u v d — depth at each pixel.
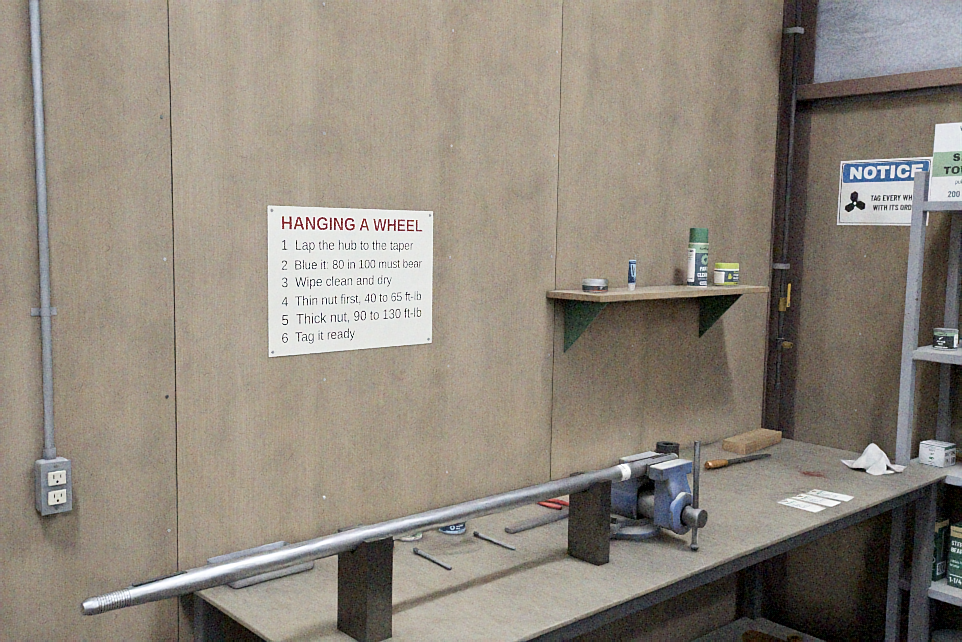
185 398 2.108
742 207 3.531
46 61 1.854
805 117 3.793
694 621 3.563
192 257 2.089
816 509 2.686
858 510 2.718
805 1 3.768
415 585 2.060
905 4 3.494
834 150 3.721
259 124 2.169
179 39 2.027
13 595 1.904
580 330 2.878
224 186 2.125
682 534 2.335
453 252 2.597
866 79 3.561
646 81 3.088
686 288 3.109
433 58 2.490
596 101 2.934
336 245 2.336
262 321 2.220
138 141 1.987
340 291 2.356
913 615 3.207
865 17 3.605
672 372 3.330
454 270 2.605
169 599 2.127
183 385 2.102
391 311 2.469
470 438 2.703
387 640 1.785
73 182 1.907
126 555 2.051
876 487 2.942
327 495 2.388
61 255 1.904
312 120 2.262
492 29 2.619
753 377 3.690
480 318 2.687
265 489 2.266
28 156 1.847
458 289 2.621
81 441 1.964
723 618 3.697
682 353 3.360
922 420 3.526
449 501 2.671
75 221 1.916
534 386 2.863
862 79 3.572
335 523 2.413
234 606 1.933
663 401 3.310
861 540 3.731
